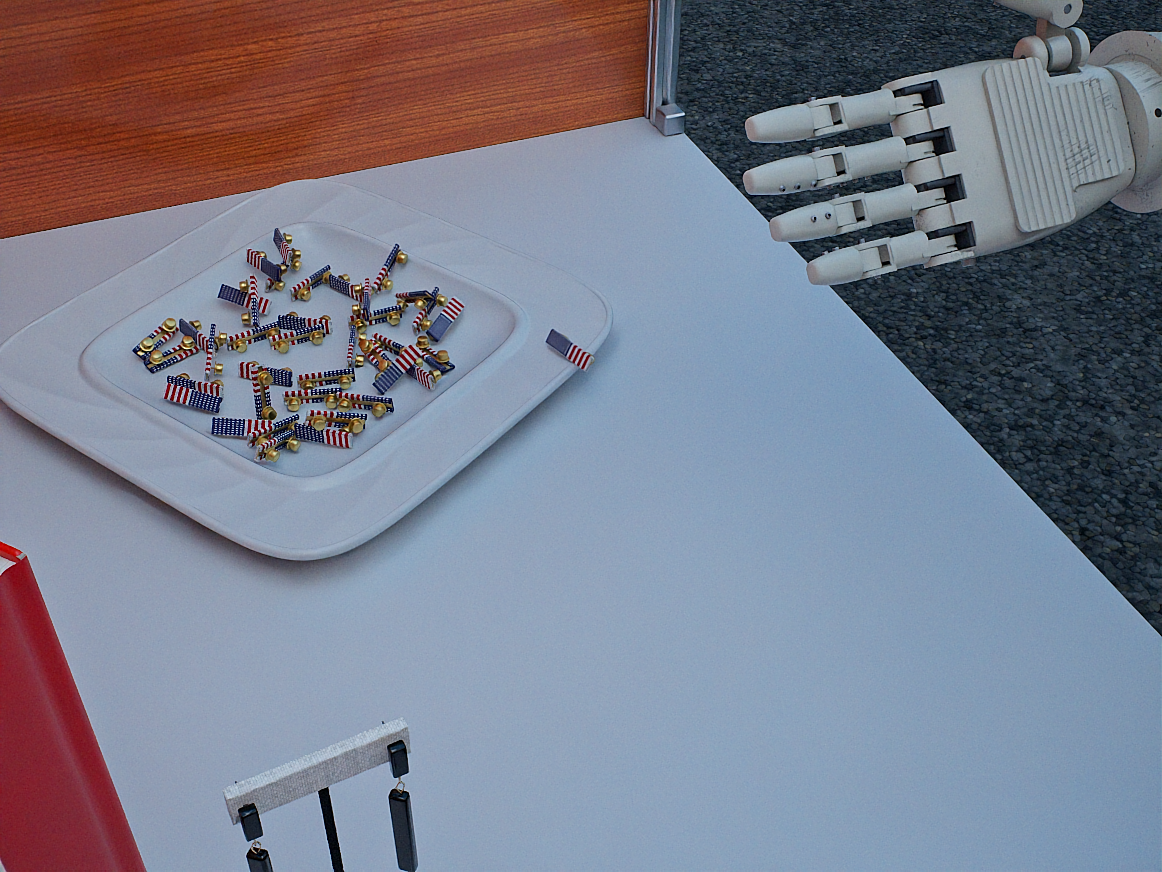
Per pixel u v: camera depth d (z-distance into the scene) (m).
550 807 0.631
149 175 1.006
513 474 0.802
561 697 0.679
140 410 0.808
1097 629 0.712
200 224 1.008
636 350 0.892
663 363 0.882
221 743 0.658
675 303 0.932
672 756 0.652
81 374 0.838
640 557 0.751
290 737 0.660
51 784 0.509
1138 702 0.676
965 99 0.574
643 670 0.692
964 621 0.716
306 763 0.449
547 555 0.752
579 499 0.786
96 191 0.999
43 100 0.945
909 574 0.742
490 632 0.711
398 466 0.775
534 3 1.037
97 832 0.548
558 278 0.910
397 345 0.864
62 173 0.981
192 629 0.712
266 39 0.977
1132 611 0.722
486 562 0.748
